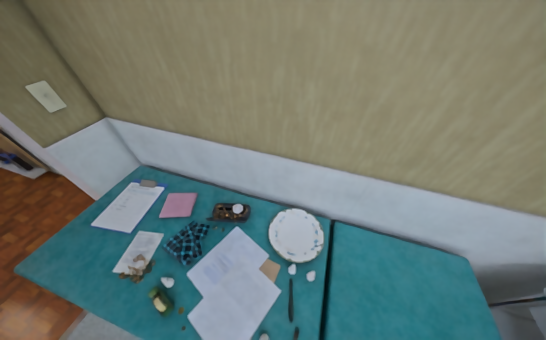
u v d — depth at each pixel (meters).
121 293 0.674
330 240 0.889
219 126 0.764
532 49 0.355
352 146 0.632
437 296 0.689
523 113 0.427
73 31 0.658
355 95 0.514
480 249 0.783
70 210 1.709
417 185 0.662
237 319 0.625
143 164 1.219
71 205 1.747
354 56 0.451
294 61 0.501
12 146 1.734
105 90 0.828
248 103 0.641
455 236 0.775
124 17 0.563
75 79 0.822
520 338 0.795
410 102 0.484
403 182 0.672
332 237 0.866
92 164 0.959
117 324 0.617
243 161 0.865
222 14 0.476
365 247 0.816
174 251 0.735
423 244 0.883
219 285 0.692
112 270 0.727
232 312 0.638
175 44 0.573
